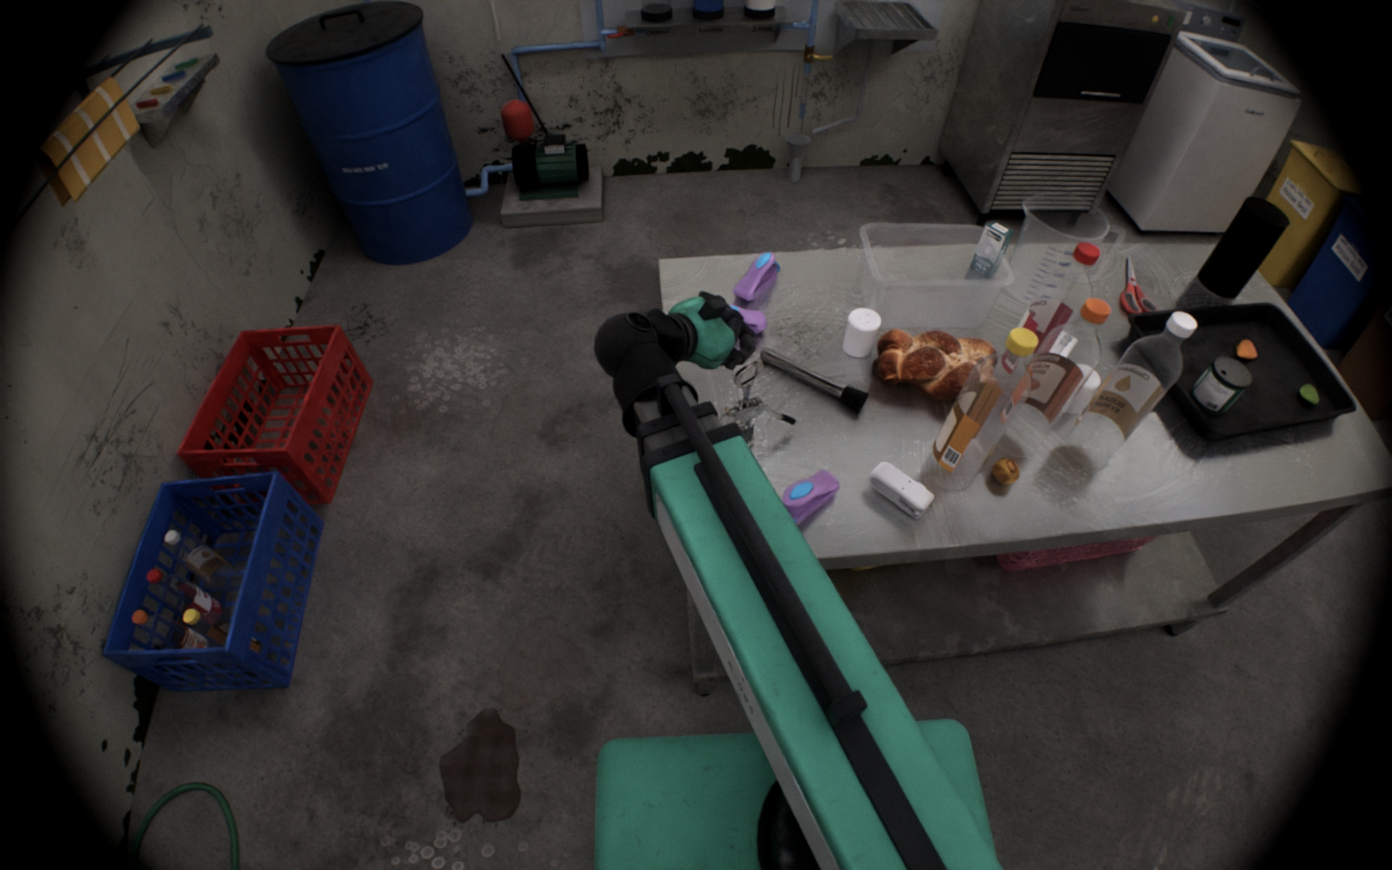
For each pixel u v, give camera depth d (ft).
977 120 8.309
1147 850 4.202
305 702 4.954
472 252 8.544
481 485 6.256
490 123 8.810
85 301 4.446
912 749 1.332
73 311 4.315
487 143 9.050
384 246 8.145
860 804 1.267
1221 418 3.375
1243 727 4.695
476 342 7.479
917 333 3.790
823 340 3.756
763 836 1.657
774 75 8.611
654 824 1.682
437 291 8.056
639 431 1.895
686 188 9.448
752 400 3.037
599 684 5.088
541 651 5.252
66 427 4.233
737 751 1.799
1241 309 3.806
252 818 4.383
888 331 3.562
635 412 2.005
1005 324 3.842
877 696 1.403
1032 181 8.148
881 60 8.509
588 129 9.037
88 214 4.432
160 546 5.056
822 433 3.335
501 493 6.198
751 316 3.708
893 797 1.265
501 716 4.930
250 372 6.505
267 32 7.034
